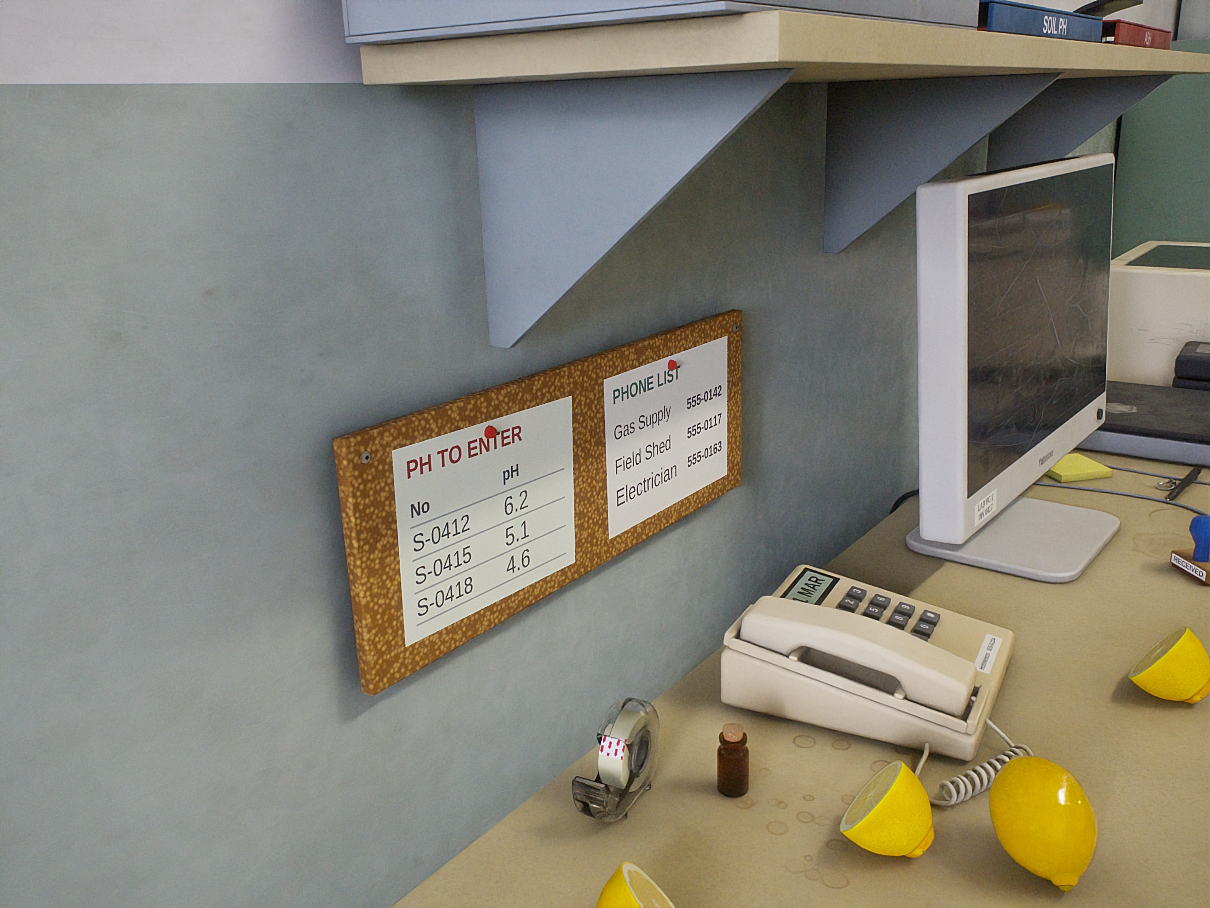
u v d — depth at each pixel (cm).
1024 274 109.7
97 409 56.3
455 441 75.3
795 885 71.5
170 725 62.8
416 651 75.5
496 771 88.7
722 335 103.0
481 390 78.2
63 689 57.2
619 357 89.8
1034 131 154.7
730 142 102.9
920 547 122.1
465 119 74.3
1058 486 141.7
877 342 139.9
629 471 93.6
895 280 141.5
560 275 72.5
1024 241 108.7
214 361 61.4
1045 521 127.5
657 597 105.2
